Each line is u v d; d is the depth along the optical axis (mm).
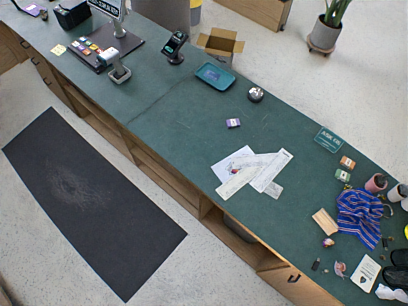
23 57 2617
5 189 1958
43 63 1680
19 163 2069
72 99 1956
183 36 1322
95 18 1600
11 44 2433
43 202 1923
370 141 2280
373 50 2912
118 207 1931
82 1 1482
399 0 3439
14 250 1739
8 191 1951
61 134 2213
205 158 1146
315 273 933
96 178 2033
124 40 1481
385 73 2730
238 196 1068
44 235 1810
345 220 1029
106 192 1982
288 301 1663
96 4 1299
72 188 1988
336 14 2399
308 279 944
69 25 1508
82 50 1402
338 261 953
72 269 1712
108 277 1700
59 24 1581
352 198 1042
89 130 2245
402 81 2687
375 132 2330
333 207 1057
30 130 2225
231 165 1131
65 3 1475
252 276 1740
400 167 2163
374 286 905
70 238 1810
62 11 1449
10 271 1672
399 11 3326
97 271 1717
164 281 1710
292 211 1045
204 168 1123
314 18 3129
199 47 2774
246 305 1651
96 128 2136
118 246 1800
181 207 1950
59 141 2180
